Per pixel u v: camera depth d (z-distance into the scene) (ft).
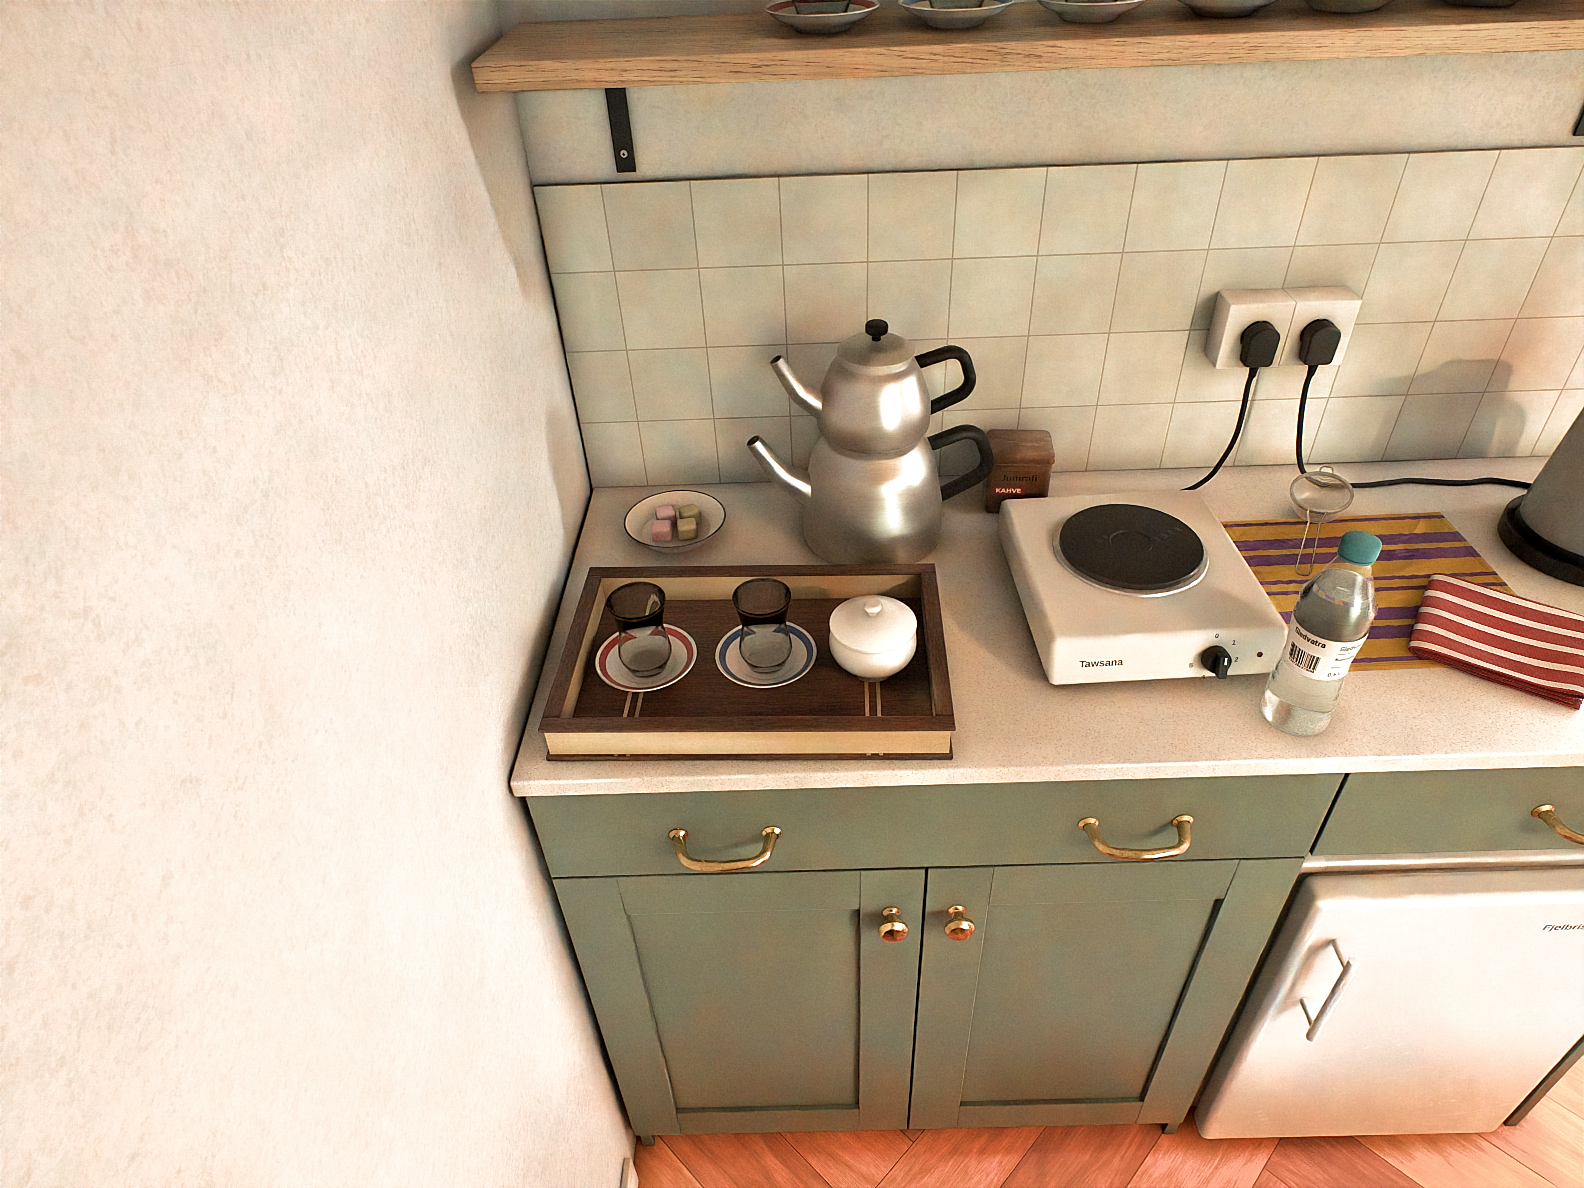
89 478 1.393
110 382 1.441
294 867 1.897
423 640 2.550
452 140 2.875
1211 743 3.188
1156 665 3.326
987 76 3.482
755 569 3.741
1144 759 3.146
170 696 1.552
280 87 1.936
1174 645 3.298
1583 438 3.610
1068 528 3.708
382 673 2.305
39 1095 1.271
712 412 4.258
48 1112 1.285
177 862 1.556
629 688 3.359
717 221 3.750
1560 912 3.662
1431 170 3.655
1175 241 3.812
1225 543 3.663
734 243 3.803
